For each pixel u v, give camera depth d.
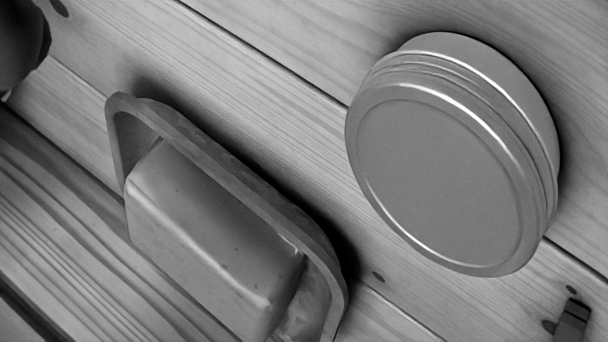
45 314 0.449
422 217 0.237
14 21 0.081
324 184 0.315
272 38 0.273
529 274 0.265
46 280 0.458
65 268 0.463
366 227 0.316
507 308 0.287
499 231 0.217
